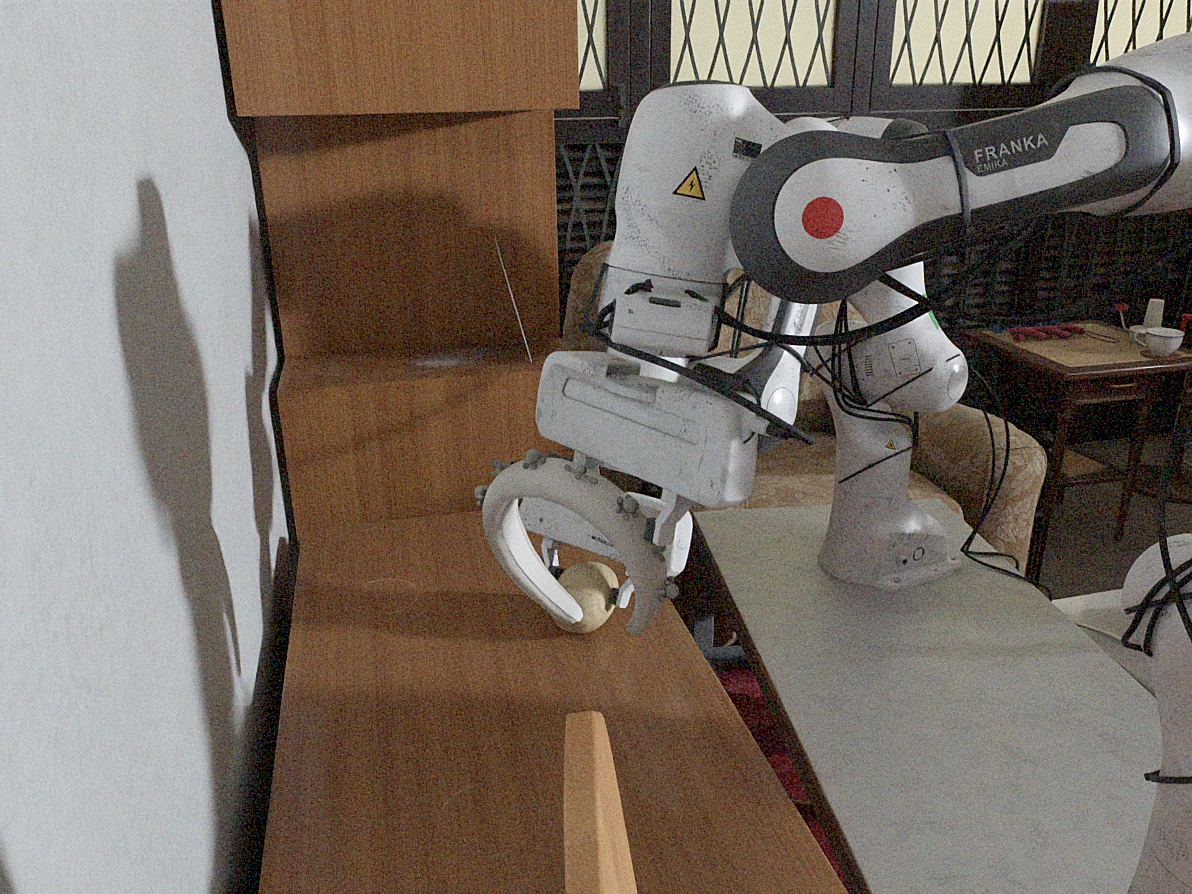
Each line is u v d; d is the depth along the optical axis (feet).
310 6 3.715
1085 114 1.776
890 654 4.218
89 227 1.787
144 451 2.026
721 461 2.074
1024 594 4.690
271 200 4.459
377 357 4.706
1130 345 8.348
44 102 1.601
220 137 3.558
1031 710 3.834
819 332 4.741
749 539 5.288
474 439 4.500
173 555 2.193
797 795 5.693
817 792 3.505
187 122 2.908
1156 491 9.633
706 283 2.128
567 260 8.983
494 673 3.117
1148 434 11.309
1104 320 10.762
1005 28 9.228
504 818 2.503
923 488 6.860
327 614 3.478
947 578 4.849
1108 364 7.823
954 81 9.294
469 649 3.251
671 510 2.222
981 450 6.712
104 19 2.045
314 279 4.629
